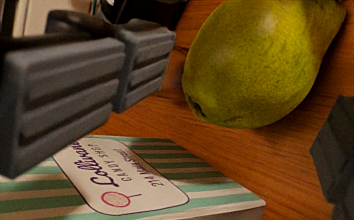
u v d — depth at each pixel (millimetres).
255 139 207
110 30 67
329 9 152
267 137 200
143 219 140
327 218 168
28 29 330
